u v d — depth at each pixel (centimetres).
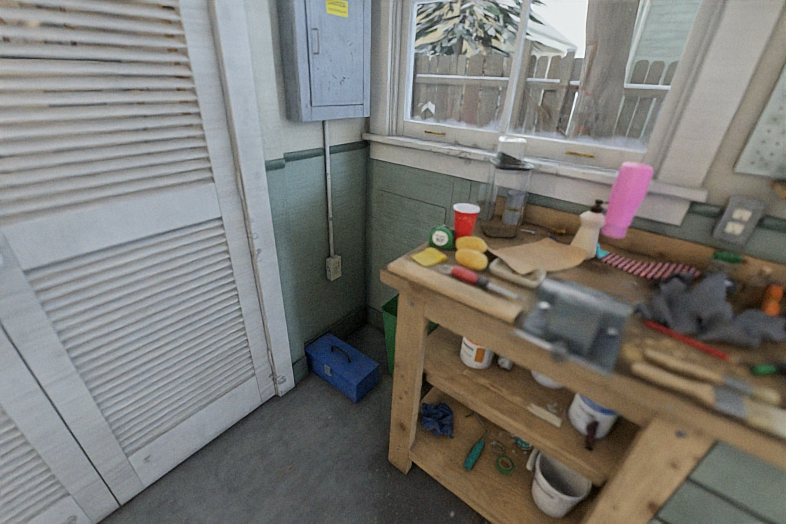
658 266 95.3
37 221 76.0
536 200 121.1
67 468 97.6
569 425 93.1
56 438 92.9
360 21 124.0
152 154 91.4
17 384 82.4
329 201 152.6
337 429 145.9
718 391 54.9
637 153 100.9
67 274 84.4
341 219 165.3
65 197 79.4
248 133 105.9
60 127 74.8
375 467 132.1
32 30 66.9
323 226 157.3
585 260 98.8
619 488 73.2
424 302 90.9
